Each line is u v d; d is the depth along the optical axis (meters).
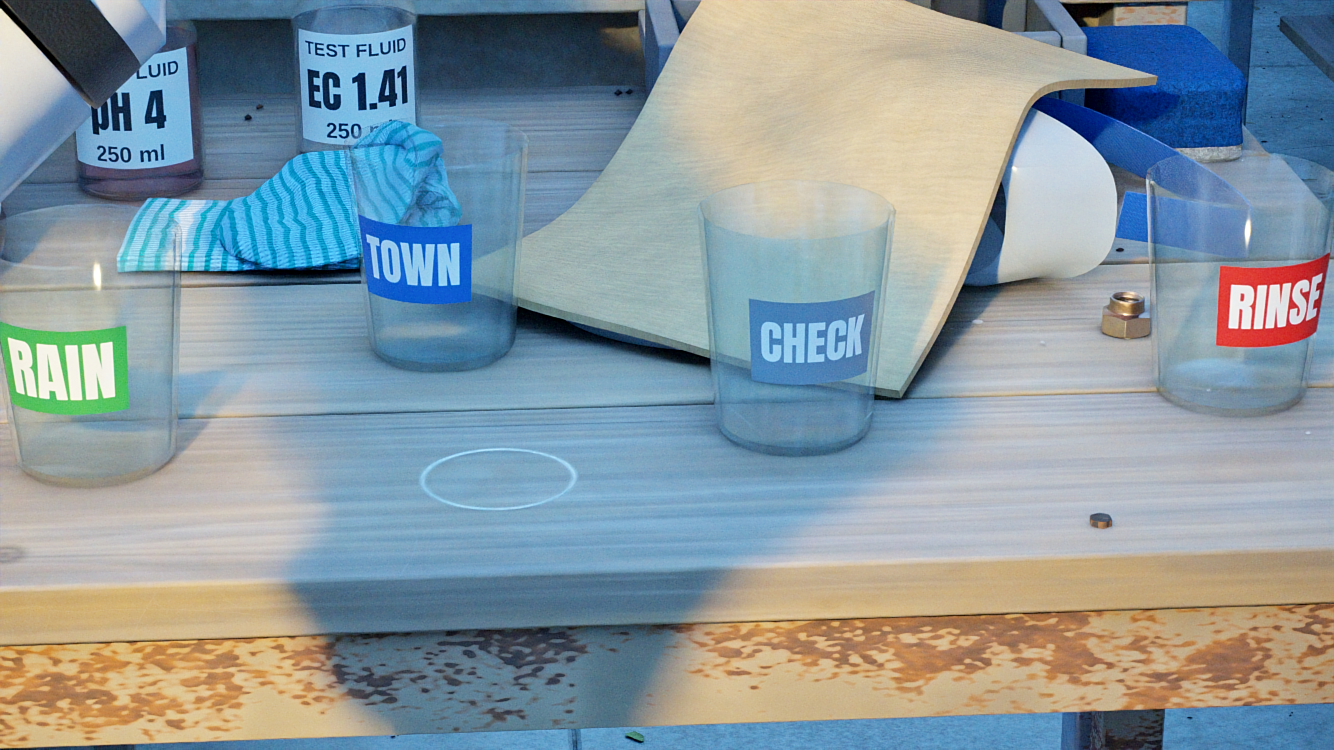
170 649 0.994
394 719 1.009
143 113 1.342
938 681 1.017
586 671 1.007
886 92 1.255
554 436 1.097
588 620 0.996
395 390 1.143
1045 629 1.013
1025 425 1.106
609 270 1.226
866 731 2.697
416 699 1.007
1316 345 1.185
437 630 0.994
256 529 1.020
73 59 0.446
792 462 1.074
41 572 0.988
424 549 1.004
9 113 0.443
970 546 1.005
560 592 0.991
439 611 0.991
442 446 1.089
